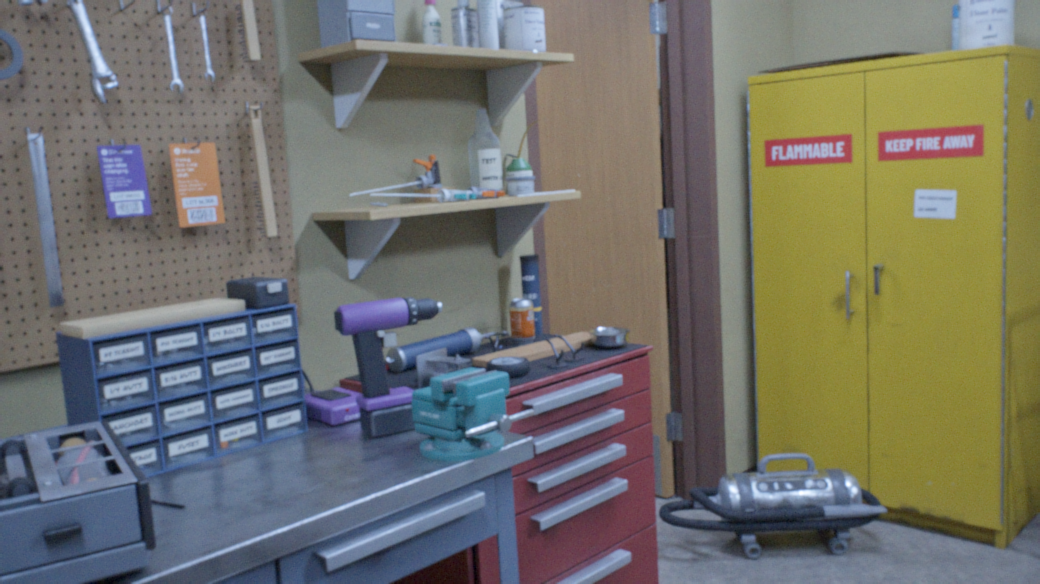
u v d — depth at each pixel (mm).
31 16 1707
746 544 3109
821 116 3277
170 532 1311
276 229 2031
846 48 3656
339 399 1869
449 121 2485
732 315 3571
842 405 3373
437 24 2355
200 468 1600
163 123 1896
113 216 1783
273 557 1290
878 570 2973
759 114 3445
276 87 2078
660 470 3695
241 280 1766
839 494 3089
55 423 1797
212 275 1990
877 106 3133
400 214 2089
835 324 3349
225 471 1574
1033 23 3187
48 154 1740
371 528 1437
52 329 1784
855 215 3240
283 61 2116
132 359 1615
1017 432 3104
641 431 2388
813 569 3009
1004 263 2917
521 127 2684
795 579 2947
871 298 3241
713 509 3075
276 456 1642
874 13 3561
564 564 2193
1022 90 2961
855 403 3337
